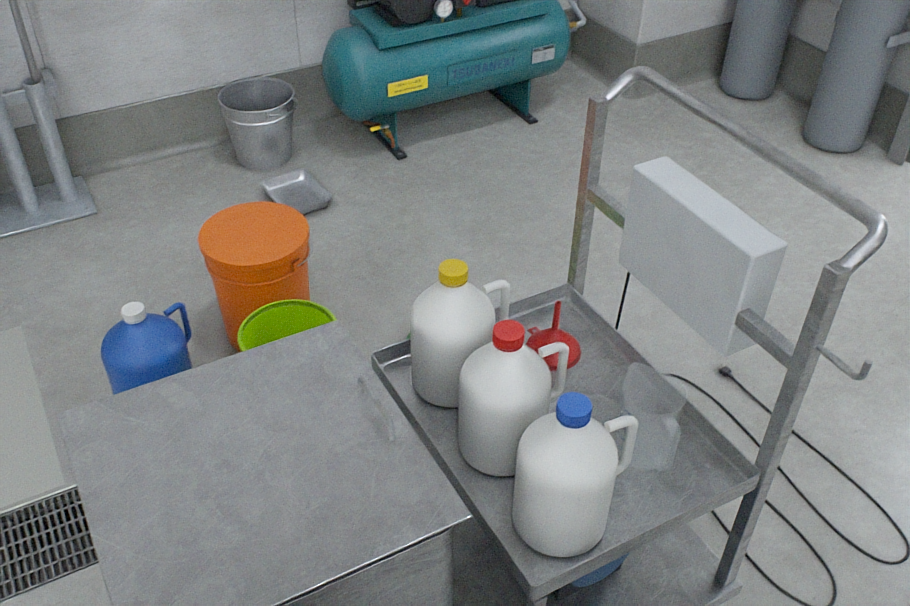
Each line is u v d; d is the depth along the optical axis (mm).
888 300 2917
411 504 1372
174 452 1444
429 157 3564
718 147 3653
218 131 3618
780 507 2279
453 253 3082
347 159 3545
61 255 3045
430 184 3413
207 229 2534
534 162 3545
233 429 1483
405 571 1375
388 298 2893
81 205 3254
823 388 2606
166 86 3413
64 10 3081
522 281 2969
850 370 1400
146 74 3348
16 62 3102
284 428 1486
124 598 1244
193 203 3295
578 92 4007
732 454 1710
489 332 1735
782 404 1545
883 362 2693
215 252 2452
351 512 1359
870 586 2108
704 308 1655
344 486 1396
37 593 2066
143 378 2285
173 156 3545
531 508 1500
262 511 1358
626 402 1839
